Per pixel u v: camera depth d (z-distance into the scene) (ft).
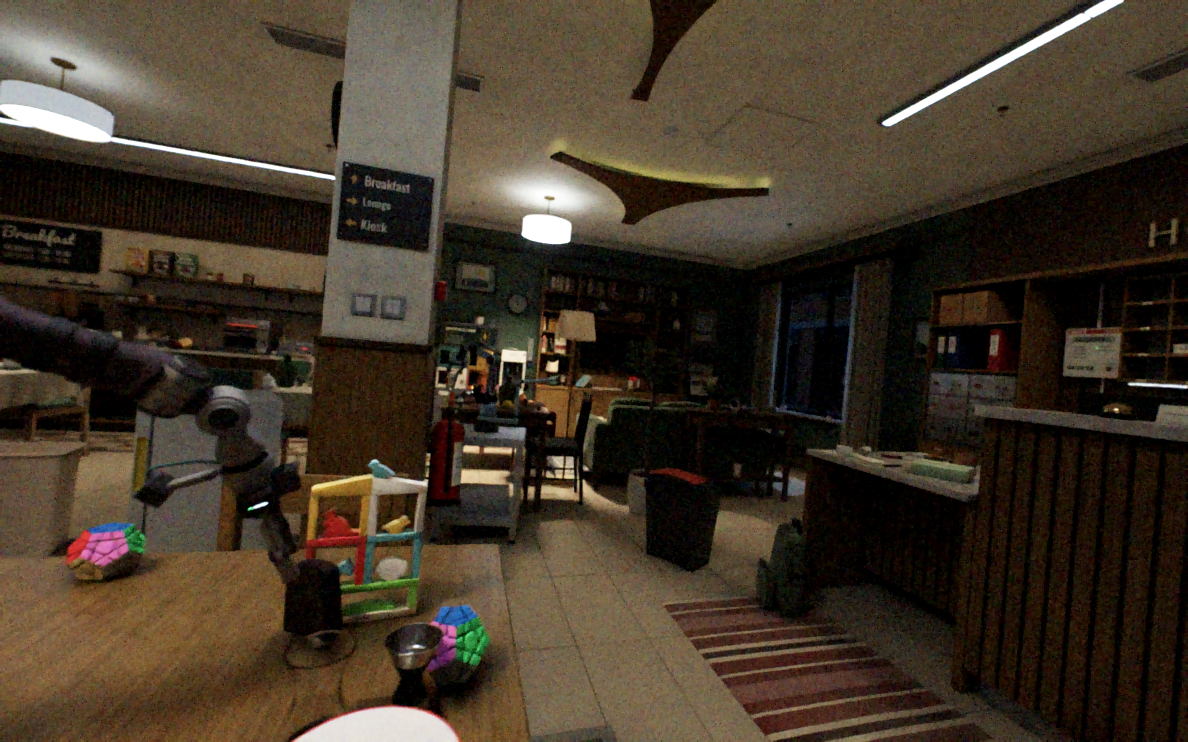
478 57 9.625
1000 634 5.659
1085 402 5.920
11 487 7.227
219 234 18.771
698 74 9.569
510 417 11.545
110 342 1.356
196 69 10.965
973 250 14.186
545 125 12.203
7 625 1.923
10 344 1.238
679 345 24.434
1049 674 5.149
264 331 17.931
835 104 10.199
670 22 7.765
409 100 6.574
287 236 19.407
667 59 9.186
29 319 1.258
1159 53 7.953
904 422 15.914
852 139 11.596
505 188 17.078
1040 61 8.378
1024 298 11.481
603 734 4.861
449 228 21.273
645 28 8.395
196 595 2.255
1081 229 11.696
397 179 6.509
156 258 17.892
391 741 1.338
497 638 2.118
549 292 22.215
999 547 5.719
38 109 10.408
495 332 20.924
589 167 13.834
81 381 1.331
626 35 8.614
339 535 2.116
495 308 21.928
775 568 7.865
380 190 6.451
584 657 6.128
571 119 11.787
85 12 9.264
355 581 2.135
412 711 1.455
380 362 6.507
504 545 9.510
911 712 5.587
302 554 2.775
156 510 6.064
